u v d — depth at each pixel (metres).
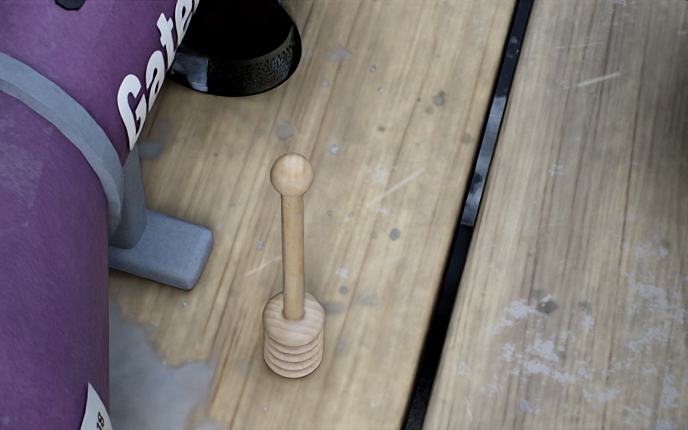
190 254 0.512
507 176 0.547
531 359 0.506
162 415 0.490
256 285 0.518
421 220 0.535
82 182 0.354
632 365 0.506
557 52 0.579
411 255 0.527
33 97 0.348
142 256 0.511
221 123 0.556
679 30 0.587
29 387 0.304
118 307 0.512
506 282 0.522
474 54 0.578
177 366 0.500
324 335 0.509
